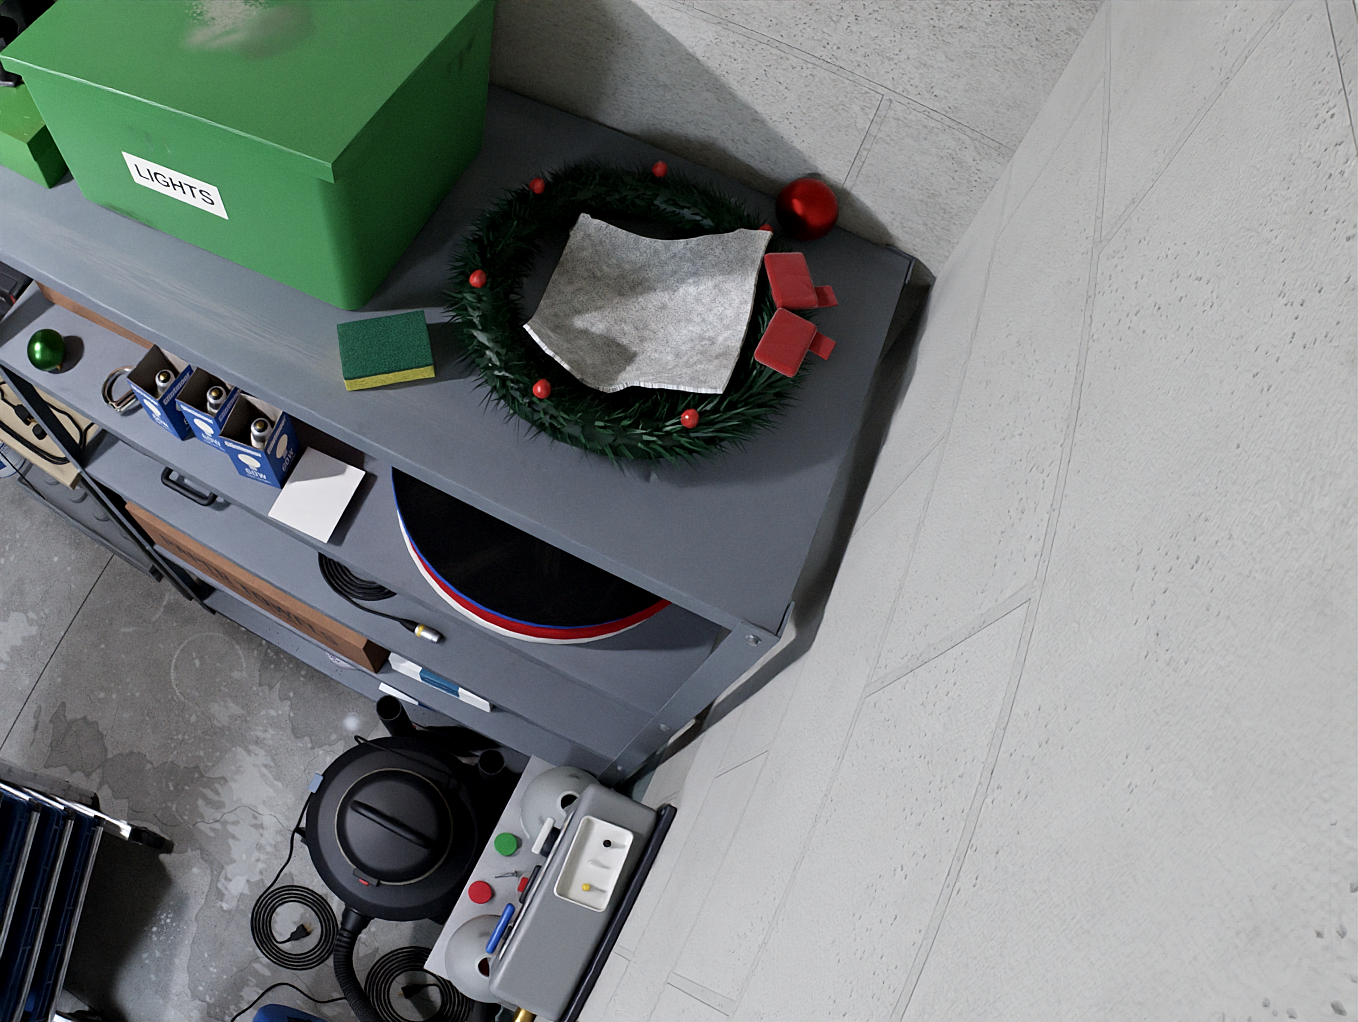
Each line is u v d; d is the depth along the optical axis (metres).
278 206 0.711
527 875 1.649
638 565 0.750
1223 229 0.286
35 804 1.618
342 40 0.685
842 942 0.360
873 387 1.058
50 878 1.708
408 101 0.700
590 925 0.955
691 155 0.952
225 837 2.245
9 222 0.844
